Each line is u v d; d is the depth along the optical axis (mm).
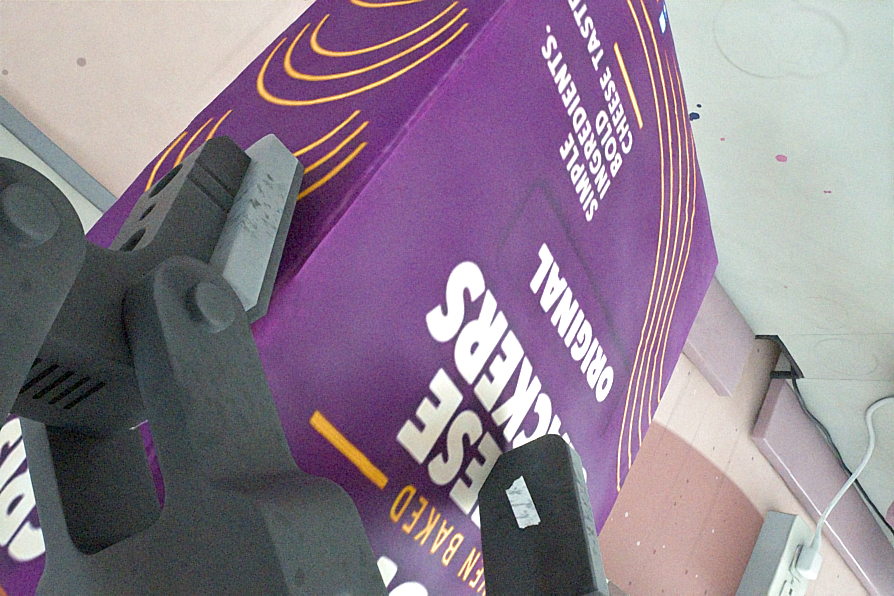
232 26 369
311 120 122
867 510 766
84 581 59
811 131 412
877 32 337
